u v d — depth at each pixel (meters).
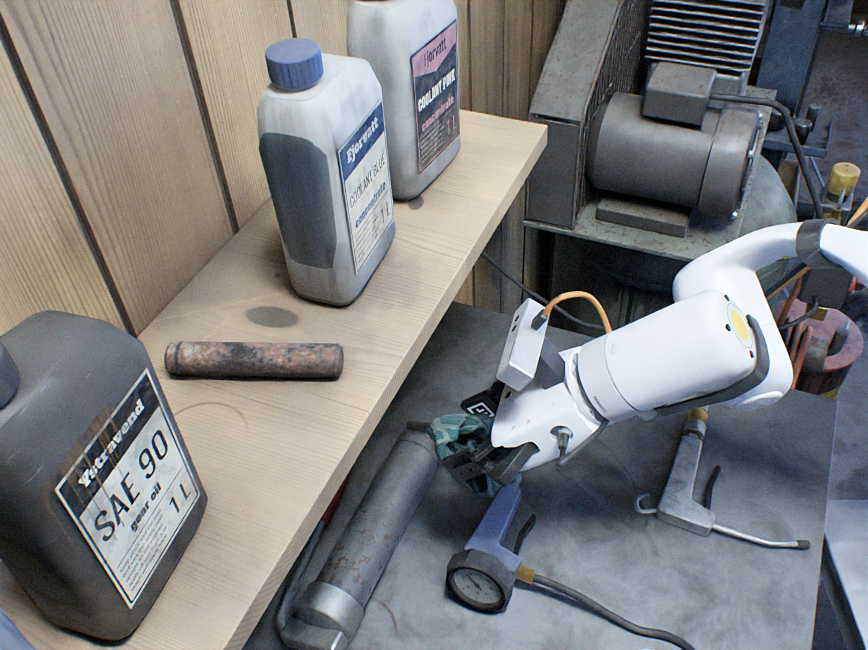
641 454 1.063
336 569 0.891
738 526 0.982
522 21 1.385
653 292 1.288
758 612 0.904
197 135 0.667
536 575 0.907
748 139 1.069
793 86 1.856
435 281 0.688
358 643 0.897
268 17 0.715
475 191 0.779
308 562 0.948
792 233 0.679
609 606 0.916
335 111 0.560
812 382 1.908
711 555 0.956
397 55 0.661
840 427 2.171
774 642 0.880
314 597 0.864
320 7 0.791
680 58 1.286
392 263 0.707
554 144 1.115
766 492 1.015
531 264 1.889
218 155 0.699
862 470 2.071
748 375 0.664
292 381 0.613
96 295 0.602
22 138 0.508
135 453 0.430
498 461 0.781
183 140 0.652
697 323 0.645
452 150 0.793
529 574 0.905
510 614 0.914
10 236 0.518
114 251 0.611
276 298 0.680
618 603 0.918
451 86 0.748
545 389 0.746
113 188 0.594
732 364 0.642
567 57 1.111
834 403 1.111
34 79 0.508
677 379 0.663
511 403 0.774
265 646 0.898
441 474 1.053
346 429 0.578
